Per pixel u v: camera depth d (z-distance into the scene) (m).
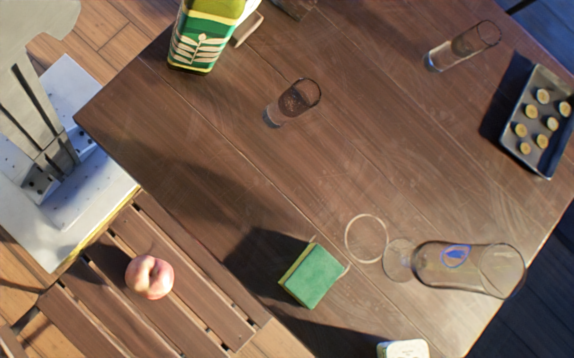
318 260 0.589
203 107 0.651
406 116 0.648
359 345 0.590
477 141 0.640
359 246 0.615
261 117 0.648
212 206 0.627
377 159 0.636
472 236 0.615
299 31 0.672
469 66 0.662
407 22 0.675
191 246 0.906
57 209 0.893
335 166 0.635
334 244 0.616
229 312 0.883
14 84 0.367
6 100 0.378
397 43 0.668
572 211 1.346
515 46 0.668
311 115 0.648
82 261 0.903
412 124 0.645
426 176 0.631
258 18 0.648
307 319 0.598
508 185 0.628
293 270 0.592
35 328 1.312
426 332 0.592
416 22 0.675
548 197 0.624
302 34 0.671
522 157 0.632
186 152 0.640
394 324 0.595
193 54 0.582
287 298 0.604
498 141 0.640
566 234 1.333
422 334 0.593
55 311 0.886
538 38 1.468
